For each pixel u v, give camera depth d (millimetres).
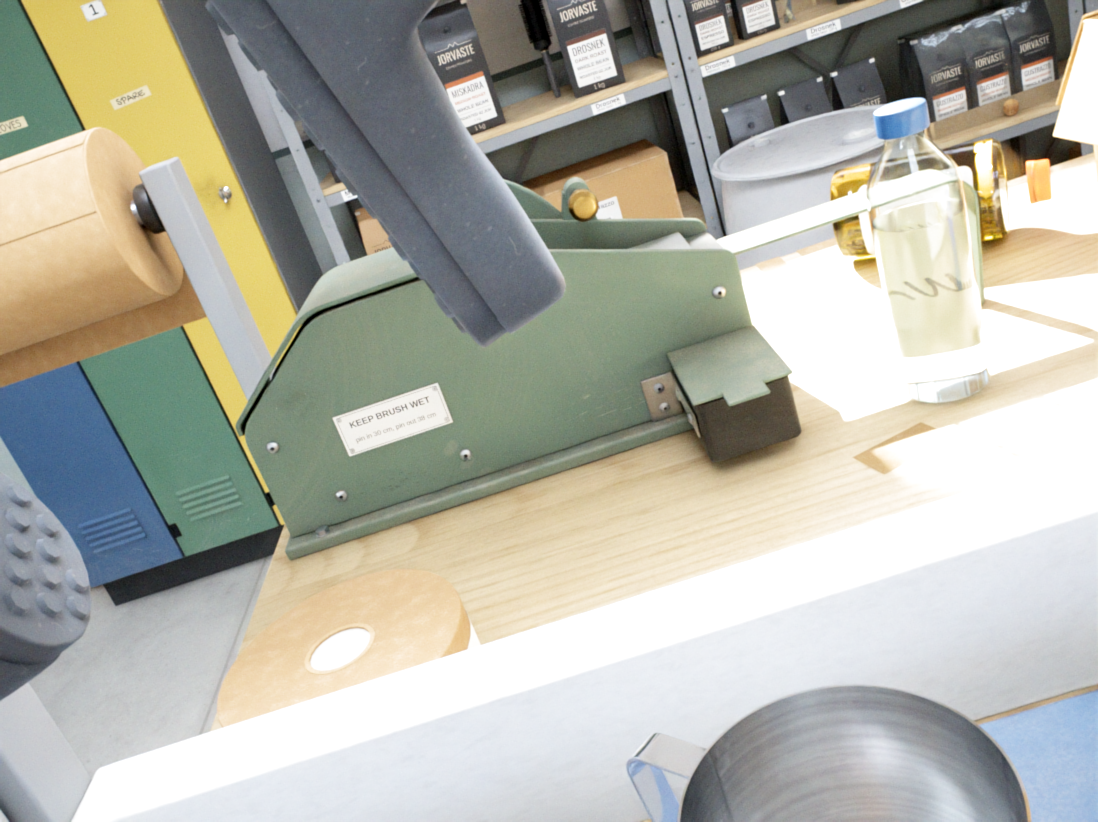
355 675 521
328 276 842
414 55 80
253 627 745
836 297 952
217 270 941
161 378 2663
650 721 416
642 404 806
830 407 763
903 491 634
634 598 434
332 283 808
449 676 426
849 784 307
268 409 785
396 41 78
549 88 2886
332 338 766
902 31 2894
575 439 814
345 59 77
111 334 1054
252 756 421
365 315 761
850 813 312
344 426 793
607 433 814
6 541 106
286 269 2653
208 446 2748
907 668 415
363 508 824
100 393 2667
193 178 2468
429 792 423
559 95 2652
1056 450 621
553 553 702
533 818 432
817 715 297
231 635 2600
